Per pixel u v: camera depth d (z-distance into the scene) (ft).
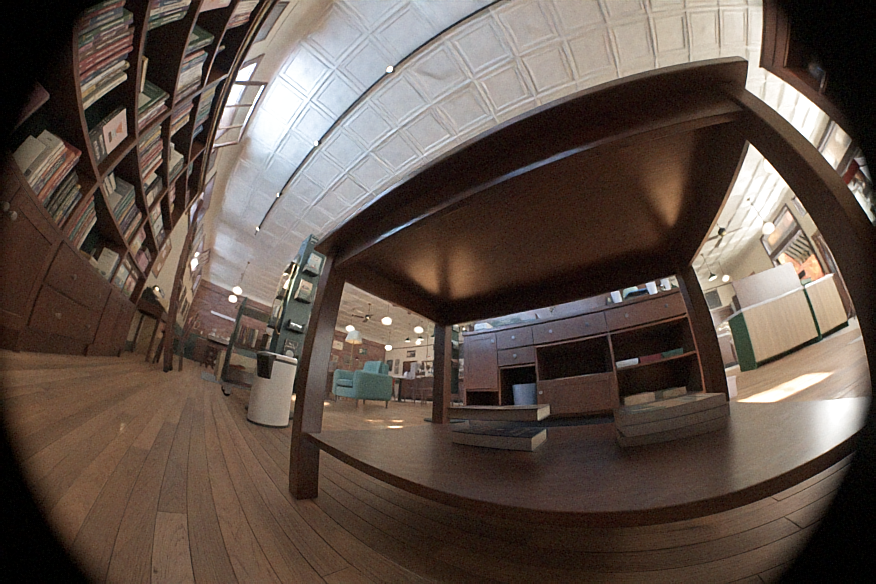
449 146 9.795
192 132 3.119
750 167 4.961
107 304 2.066
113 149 1.059
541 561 0.635
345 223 1.896
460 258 2.336
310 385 1.605
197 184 5.633
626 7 2.509
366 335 44.520
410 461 1.137
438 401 3.026
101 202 1.257
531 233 1.902
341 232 1.994
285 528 0.784
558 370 6.848
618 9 2.725
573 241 1.936
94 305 1.574
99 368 1.418
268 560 0.478
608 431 1.432
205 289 22.260
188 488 0.689
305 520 0.935
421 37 5.263
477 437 1.576
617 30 3.471
